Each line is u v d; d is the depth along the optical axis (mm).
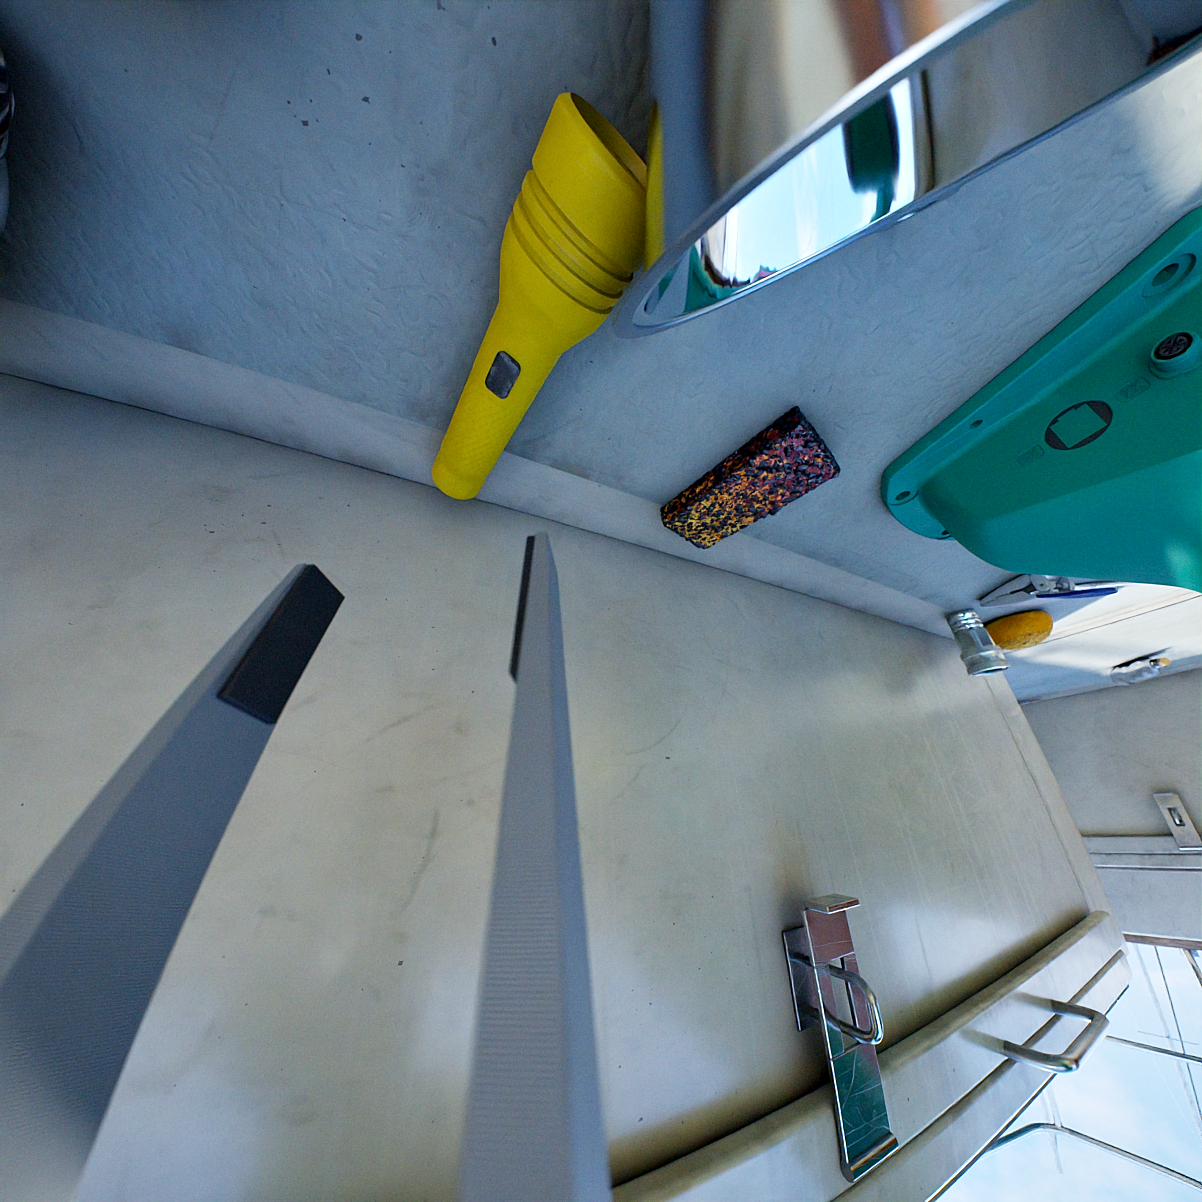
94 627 141
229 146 105
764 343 163
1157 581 158
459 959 145
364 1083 118
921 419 196
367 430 204
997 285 138
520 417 170
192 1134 96
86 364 163
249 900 127
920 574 342
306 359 167
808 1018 188
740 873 213
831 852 247
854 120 95
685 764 231
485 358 144
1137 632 485
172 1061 102
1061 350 151
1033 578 328
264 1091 107
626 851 192
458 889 156
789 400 188
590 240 100
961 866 299
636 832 199
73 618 139
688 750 236
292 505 199
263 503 193
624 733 223
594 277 109
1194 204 107
